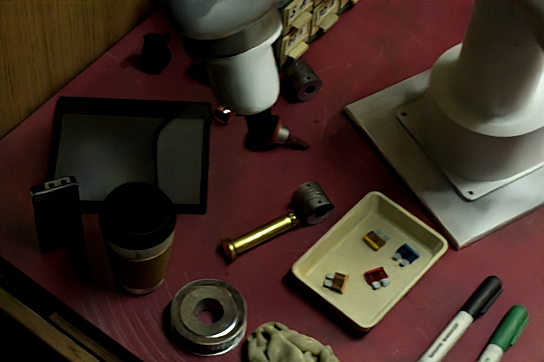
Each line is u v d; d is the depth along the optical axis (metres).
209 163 1.180
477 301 1.084
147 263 1.026
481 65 1.084
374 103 1.229
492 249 1.140
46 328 1.080
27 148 1.176
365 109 1.223
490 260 1.132
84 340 1.074
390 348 1.068
